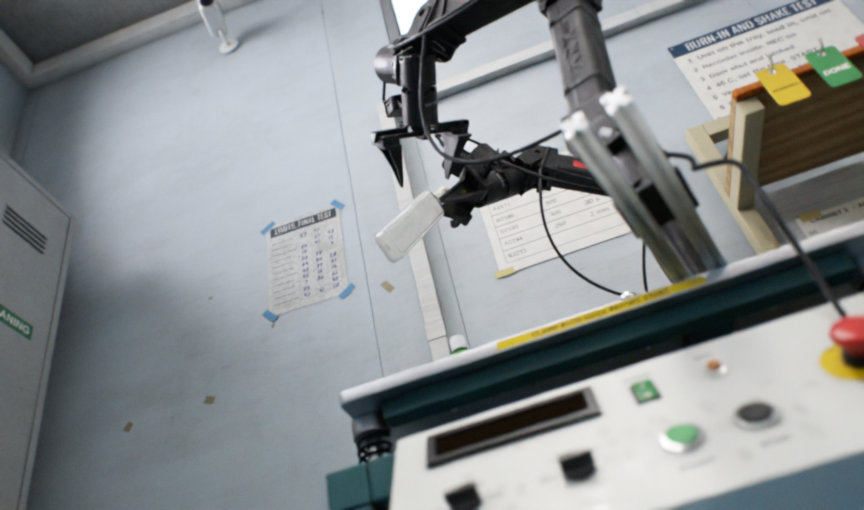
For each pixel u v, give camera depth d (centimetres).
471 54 206.2
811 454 46.2
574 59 81.9
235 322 173.7
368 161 192.9
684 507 46.3
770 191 151.0
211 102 230.8
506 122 186.0
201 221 198.8
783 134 132.8
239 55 242.0
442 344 149.6
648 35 189.2
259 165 205.4
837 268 75.2
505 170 130.1
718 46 178.8
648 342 78.7
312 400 154.4
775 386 54.0
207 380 166.0
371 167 191.2
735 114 126.0
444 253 167.1
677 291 76.9
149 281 191.0
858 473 45.1
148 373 172.5
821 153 139.2
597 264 153.1
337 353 159.6
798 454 46.6
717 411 53.7
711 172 150.2
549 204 166.0
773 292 75.8
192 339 174.6
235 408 159.1
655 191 68.4
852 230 75.0
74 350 184.3
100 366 178.4
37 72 266.5
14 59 259.7
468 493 53.3
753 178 65.8
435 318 153.9
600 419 58.1
